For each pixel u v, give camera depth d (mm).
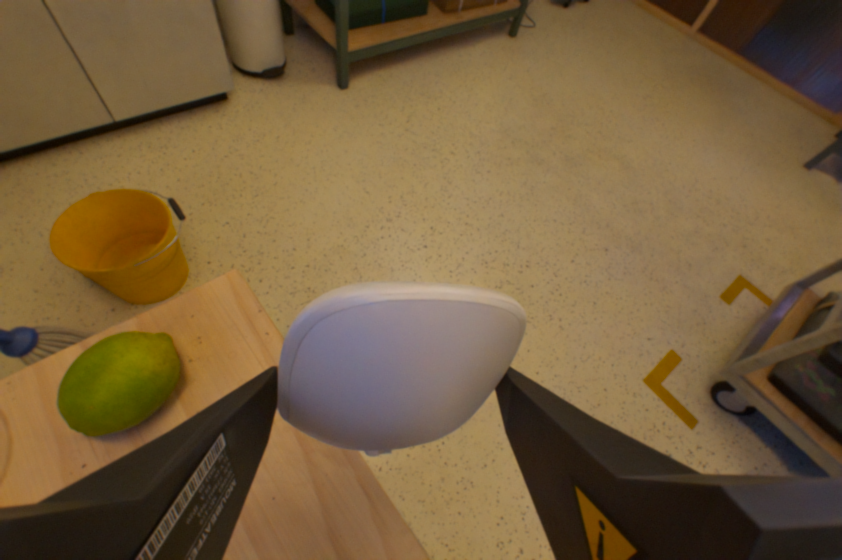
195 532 78
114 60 1294
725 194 1898
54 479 242
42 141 1395
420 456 1081
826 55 2539
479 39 2305
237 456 94
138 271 1023
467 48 2232
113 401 226
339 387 88
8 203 1288
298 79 1854
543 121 1979
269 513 249
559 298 1429
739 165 2043
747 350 1201
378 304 75
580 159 1866
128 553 61
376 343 78
